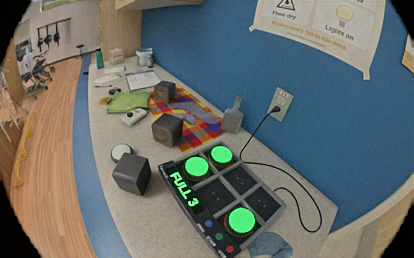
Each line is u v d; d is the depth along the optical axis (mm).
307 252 278
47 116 1607
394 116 211
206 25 674
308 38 361
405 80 157
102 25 1077
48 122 1522
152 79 984
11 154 771
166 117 532
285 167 548
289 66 450
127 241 266
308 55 384
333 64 332
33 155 1032
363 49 241
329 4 260
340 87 337
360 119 307
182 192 384
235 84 667
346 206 373
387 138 239
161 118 524
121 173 328
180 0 555
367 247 608
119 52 1148
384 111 237
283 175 516
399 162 202
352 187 353
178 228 328
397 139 209
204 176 435
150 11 1113
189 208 351
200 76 845
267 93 555
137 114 632
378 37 189
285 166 553
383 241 443
